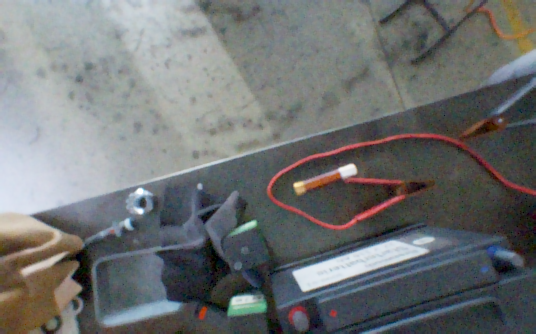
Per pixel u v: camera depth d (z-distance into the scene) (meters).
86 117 1.331
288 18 1.421
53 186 1.288
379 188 0.468
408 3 1.449
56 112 1.329
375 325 0.277
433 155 0.477
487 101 0.491
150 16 1.401
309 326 0.296
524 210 0.470
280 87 1.376
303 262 0.438
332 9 1.434
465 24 1.442
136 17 1.398
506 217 0.468
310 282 0.342
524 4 1.460
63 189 1.288
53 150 1.308
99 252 0.443
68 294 0.403
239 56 1.390
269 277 0.446
